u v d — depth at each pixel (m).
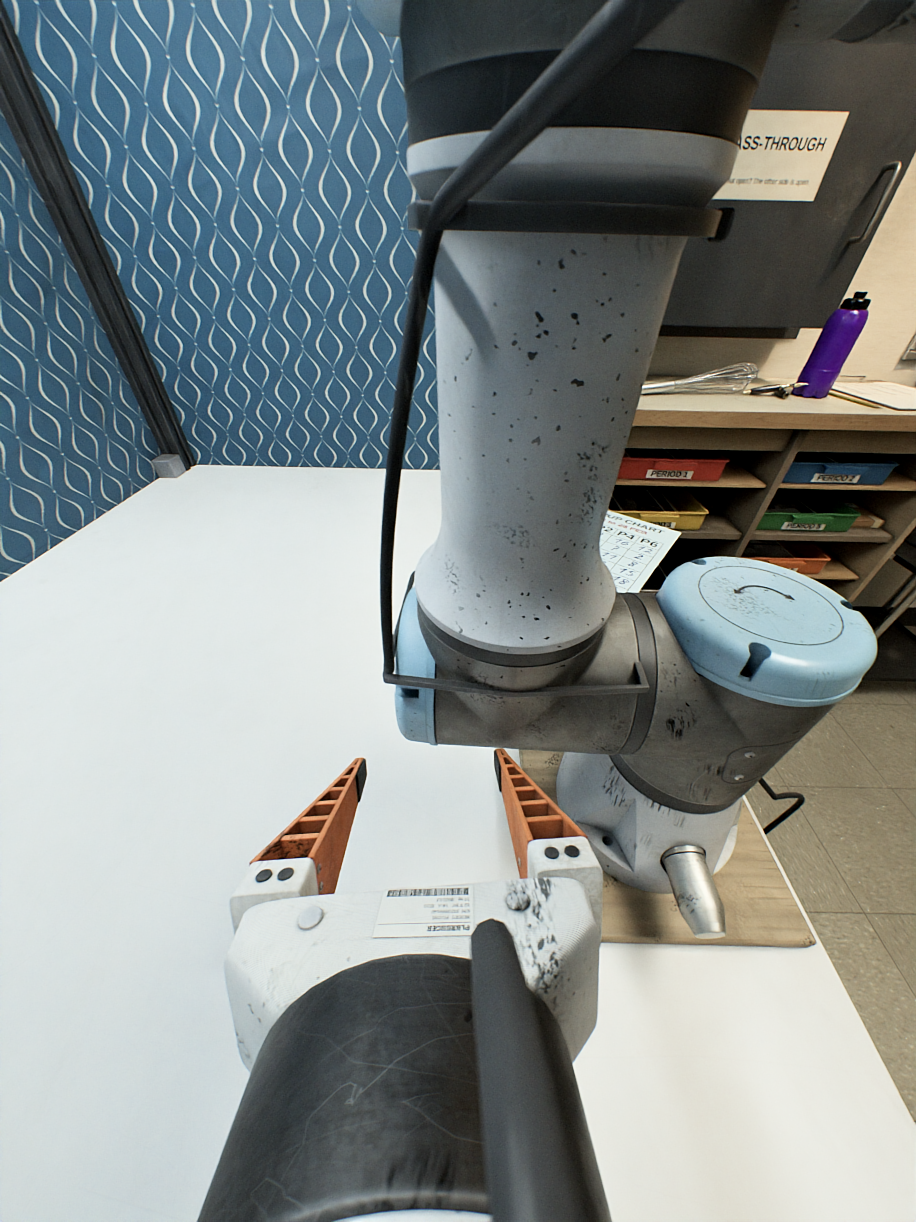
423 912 0.095
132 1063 0.222
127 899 0.279
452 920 0.093
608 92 0.066
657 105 0.068
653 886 0.269
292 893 0.109
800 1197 0.193
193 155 0.591
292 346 0.744
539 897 0.098
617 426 0.115
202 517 0.705
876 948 0.882
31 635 0.475
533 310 0.091
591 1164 0.060
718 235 0.097
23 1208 0.187
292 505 0.746
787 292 0.879
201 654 0.456
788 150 0.745
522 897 0.097
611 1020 0.237
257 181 0.607
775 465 0.948
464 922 0.092
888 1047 0.768
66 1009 0.237
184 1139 0.203
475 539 0.140
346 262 0.666
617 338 0.096
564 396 0.103
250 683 0.425
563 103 0.053
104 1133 0.204
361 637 0.481
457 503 0.137
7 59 0.514
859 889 0.966
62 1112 0.208
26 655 0.450
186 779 0.345
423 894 0.100
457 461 0.127
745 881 0.282
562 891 0.100
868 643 0.168
